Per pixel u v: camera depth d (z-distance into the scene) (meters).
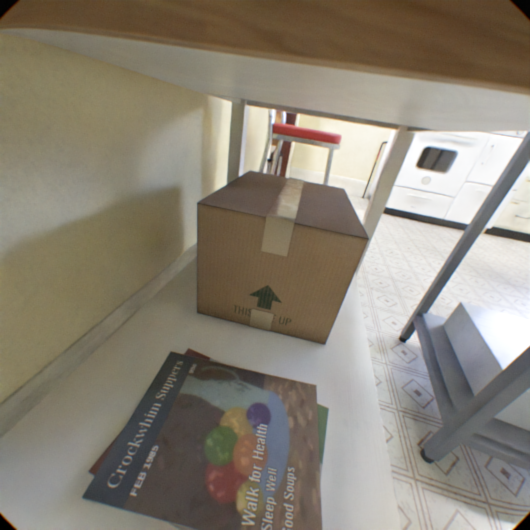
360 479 0.326
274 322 0.516
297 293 0.467
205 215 0.423
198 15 0.147
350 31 0.134
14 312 0.352
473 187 2.057
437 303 1.137
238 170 0.837
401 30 0.129
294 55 0.145
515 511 0.490
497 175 1.980
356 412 0.405
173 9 0.148
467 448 0.592
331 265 0.425
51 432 0.320
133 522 0.263
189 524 0.261
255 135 1.284
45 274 0.381
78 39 0.203
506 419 0.500
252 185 0.582
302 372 0.456
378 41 0.133
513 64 0.125
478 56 0.127
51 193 0.360
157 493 0.278
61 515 0.258
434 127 0.423
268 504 0.284
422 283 1.285
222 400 0.380
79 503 0.269
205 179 0.843
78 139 0.379
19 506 0.257
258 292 0.484
